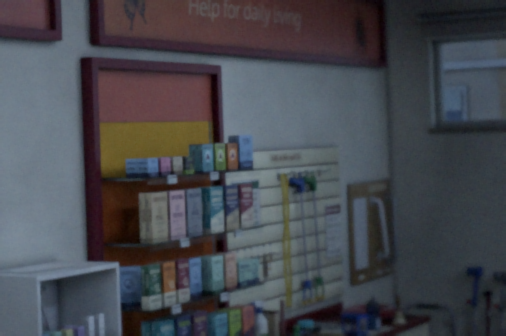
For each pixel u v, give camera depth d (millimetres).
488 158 8052
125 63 5663
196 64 6192
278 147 7040
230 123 6585
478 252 8090
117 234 5627
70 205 5378
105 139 5577
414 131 8329
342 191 7753
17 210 5075
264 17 6915
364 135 8077
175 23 6120
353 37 7939
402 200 8377
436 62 8334
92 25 5539
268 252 6842
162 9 6025
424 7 8285
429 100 8270
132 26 5799
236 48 6565
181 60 6193
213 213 5852
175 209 5572
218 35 6473
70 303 5223
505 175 7990
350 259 7801
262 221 6797
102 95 5570
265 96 6931
